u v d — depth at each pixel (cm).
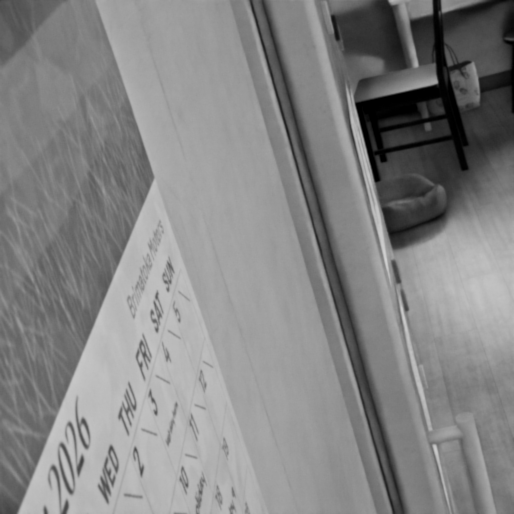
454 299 391.0
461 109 594.6
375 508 132.5
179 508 41.5
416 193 484.4
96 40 46.3
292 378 82.4
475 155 525.3
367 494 118.7
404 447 128.9
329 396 104.8
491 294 386.6
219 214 67.8
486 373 338.4
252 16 109.7
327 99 112.5
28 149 34.2
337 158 115.0
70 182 37.7
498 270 402.8
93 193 40.3
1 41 34.2
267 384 70.3
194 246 57.6
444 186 498.4
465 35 607.9
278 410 72.2
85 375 34.5
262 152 98.5
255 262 78.0
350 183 116.1
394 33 609.1
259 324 73.0
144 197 48.1
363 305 121.7
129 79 51.9
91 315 36.6
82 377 34.2
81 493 31.6
